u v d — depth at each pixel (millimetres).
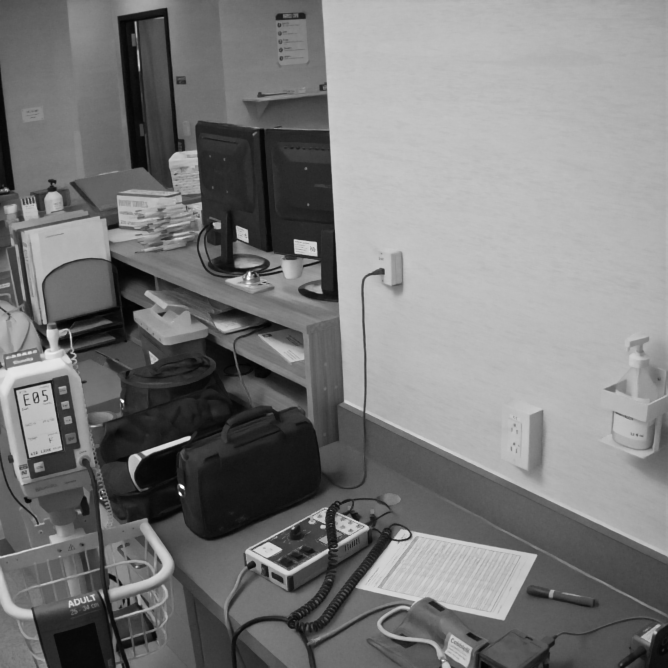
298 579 1588
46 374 1485
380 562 1660
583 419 1529
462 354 1752
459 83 1573
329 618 1483
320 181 2143
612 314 1422
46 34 5587
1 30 5402
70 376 1506
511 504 1699
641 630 1343
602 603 1483
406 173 1756
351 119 1854
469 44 1527
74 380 1512
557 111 1409
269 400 2375
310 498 1908
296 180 2190
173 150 8258
